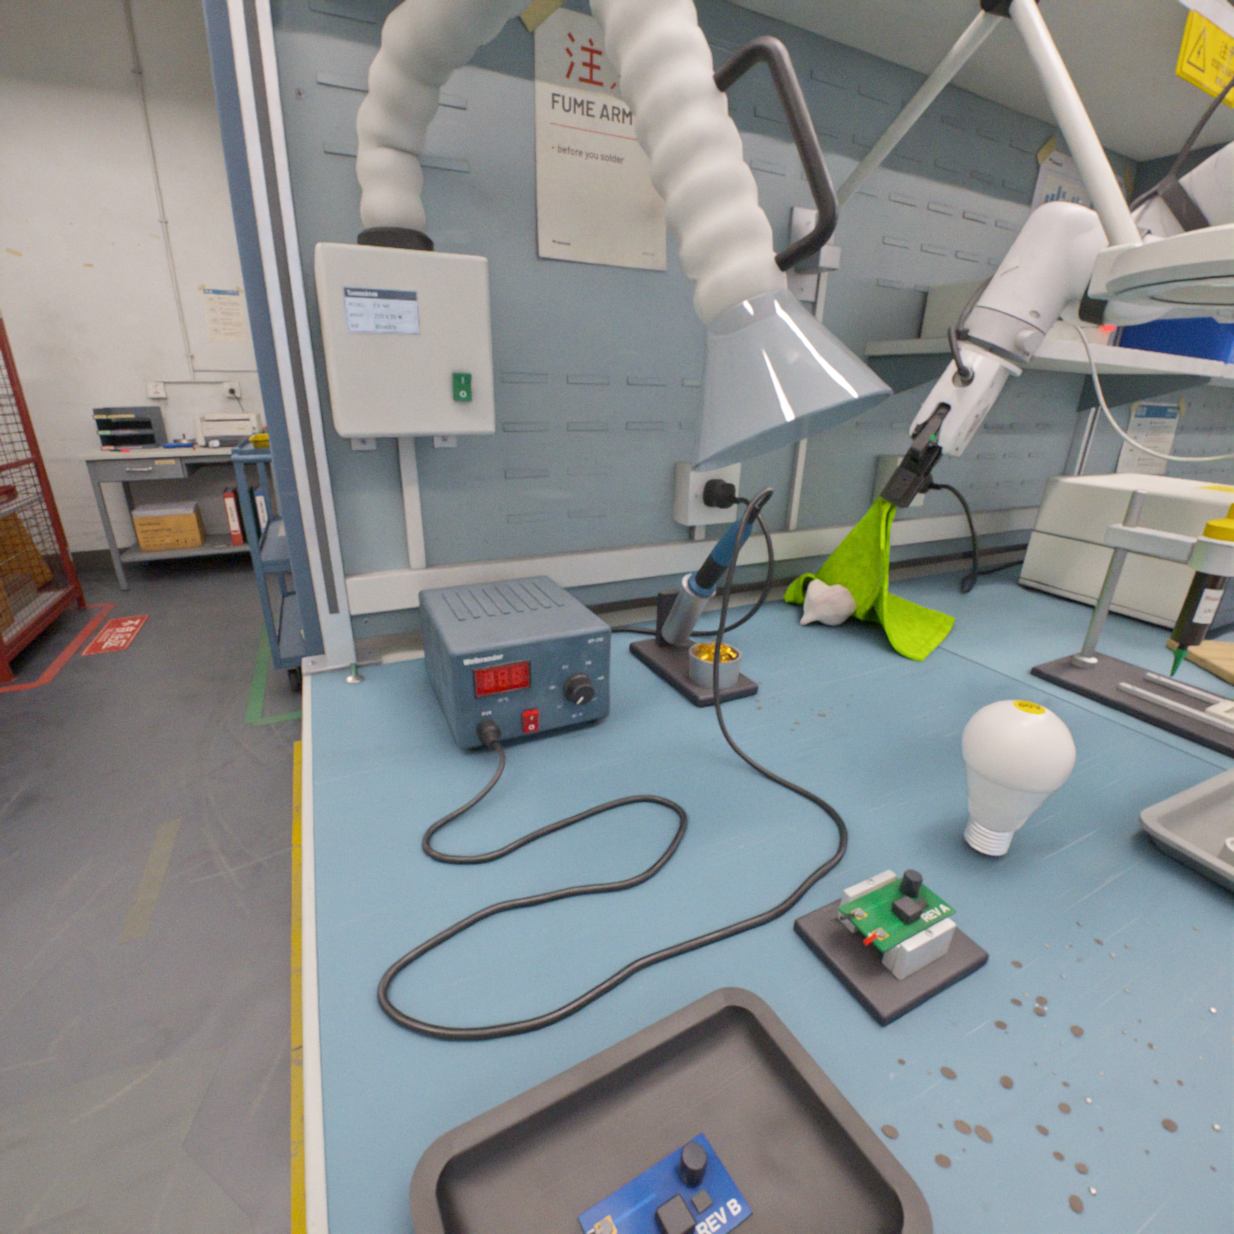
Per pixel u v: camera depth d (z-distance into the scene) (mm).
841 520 894
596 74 552
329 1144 226
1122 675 610
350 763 465
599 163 582
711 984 295
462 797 429
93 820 1498
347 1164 220
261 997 1071
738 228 300
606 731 516
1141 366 777
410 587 628
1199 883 355
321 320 499
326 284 429
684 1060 254
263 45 434
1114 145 859
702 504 733
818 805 426
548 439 658
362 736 501
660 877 361
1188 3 531
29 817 1498
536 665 474
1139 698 562
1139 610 781
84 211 3015
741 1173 217
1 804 1540
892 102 695
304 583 689
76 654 2431
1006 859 376
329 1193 211
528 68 529
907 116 531
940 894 349
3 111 2751
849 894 313
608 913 335
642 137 317
